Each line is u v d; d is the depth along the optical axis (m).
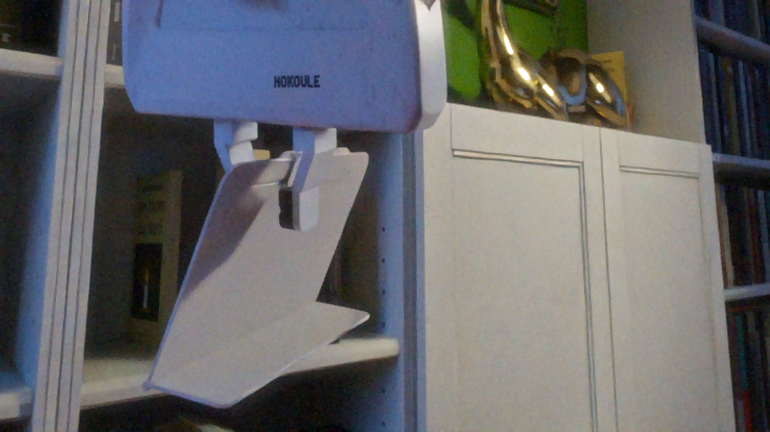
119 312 0.824
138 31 0.365
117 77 0.613
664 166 1.193
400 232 0.807
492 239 0.886
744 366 1.379
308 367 0.702
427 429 0.763
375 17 0.299
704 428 1.171
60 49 0.603
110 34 0.631
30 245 0.635
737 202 1.474
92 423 0.787
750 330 1.421
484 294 0.862
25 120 0.764
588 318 0.992
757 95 1.640
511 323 0.887
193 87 0.350
